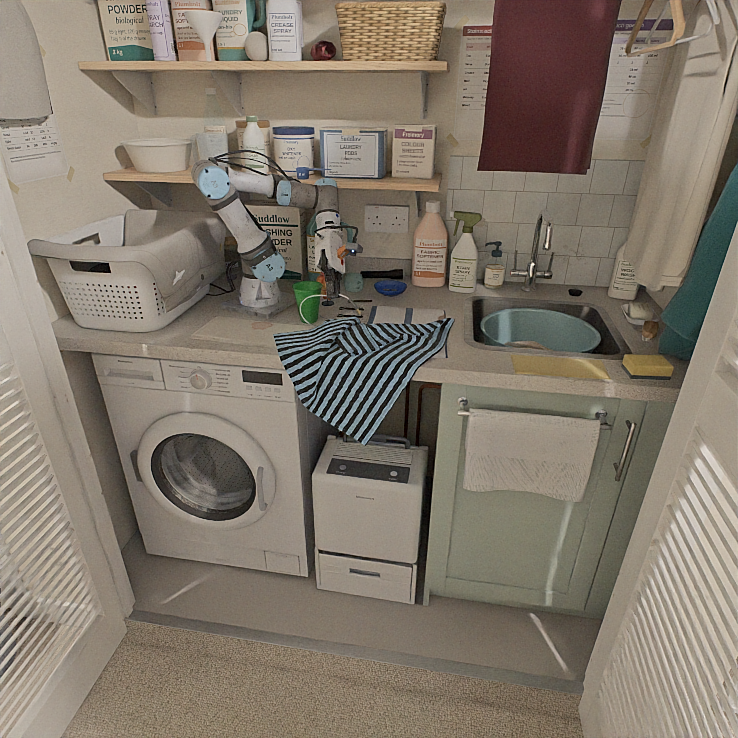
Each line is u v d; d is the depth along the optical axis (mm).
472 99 1575
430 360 1275
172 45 1470
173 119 1749
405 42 1351
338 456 1590
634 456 1290
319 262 1358
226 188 1263
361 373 1266
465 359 1281
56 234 1458
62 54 1424
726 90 967
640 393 1182
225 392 1454
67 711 1356
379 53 1373
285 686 1467
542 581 1548
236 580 1783
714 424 839
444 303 1620
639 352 1323
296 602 1708
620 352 1319
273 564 1767
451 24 1497
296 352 1291
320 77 1617
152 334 1399
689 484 910
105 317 1389
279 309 1543
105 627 1488
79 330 1419
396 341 1344
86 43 1510
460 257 1652
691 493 1033
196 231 1465
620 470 1264
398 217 1743
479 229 1744
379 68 1360
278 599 1717
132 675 1491
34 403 1158
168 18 1440
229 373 1421
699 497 879
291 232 1720
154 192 1780
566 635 1611
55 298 1474
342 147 1514
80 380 1605
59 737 1334
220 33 1491
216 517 1657
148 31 1514
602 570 1479
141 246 1277
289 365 1286
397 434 2197
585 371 1224
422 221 1671
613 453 1296
